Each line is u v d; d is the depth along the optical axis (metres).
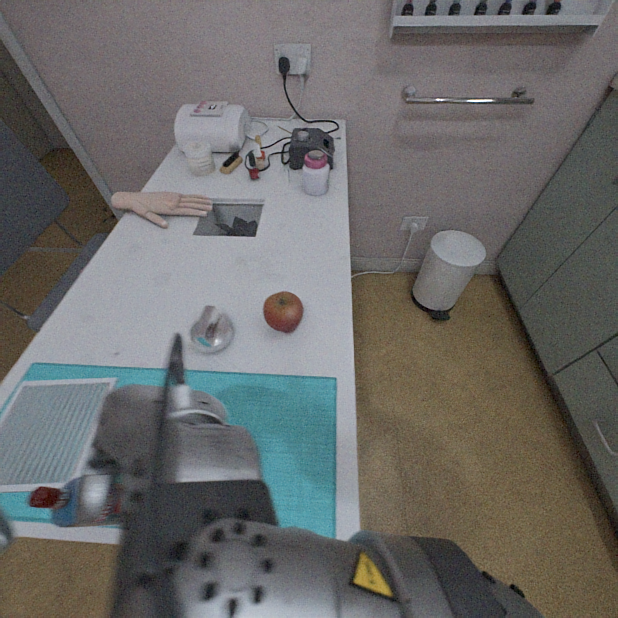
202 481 0.118
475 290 1.539
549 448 1.078
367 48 0.890
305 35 0.874
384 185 1.240
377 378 1.251
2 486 0.366
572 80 0.922
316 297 0.554
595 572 0.873
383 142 1.103
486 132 1.055
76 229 1.895
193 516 0.106
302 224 0.688
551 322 1.137
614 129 0.914
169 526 0.099
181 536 0.099
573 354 1.032
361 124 1.058
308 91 0.987
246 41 0.893
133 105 1.053
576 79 0.919
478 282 1.572
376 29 0.855
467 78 0.934
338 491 0.365
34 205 0.911
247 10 0.839
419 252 1.526
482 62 0.900
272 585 0.095
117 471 0.232
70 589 0.866
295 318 0.466
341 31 0.863
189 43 0.905
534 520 0.950
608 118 0.935
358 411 1.168
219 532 0.102
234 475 0.128
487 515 0.960
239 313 0.534
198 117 0.866
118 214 1.427
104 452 0.223
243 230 0.753
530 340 1.339
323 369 0.465
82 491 0.216
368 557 0.124
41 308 0.934
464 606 0.115
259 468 0.138
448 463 1.053
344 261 0.611
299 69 0.912
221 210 0.788
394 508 0.975
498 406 1.173
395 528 0.942
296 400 0.434
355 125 1.062
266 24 0.860
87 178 2.276
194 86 0.995
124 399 0.190
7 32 0.899
